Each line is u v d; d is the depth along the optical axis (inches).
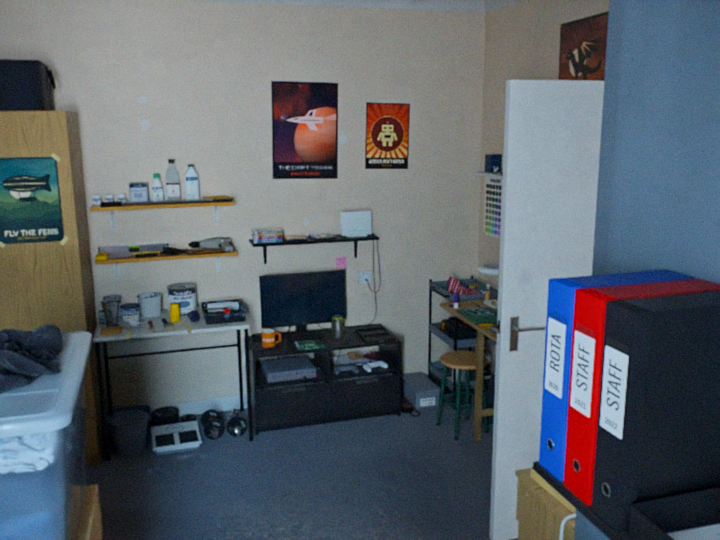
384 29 167.18
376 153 172.89
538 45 151.21
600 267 58.89
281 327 175.03
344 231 169.22
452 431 161.86
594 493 44.40
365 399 166.01
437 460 148.12
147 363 167.09
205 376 171.91
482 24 174.06
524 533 75.90
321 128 167.64
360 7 164.47
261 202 167.12
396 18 167.48
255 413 159.24
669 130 49.95
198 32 155.25
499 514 117.70
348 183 172.42
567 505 68.93
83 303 138.28
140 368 166.85
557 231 109.67
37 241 133.45
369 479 140.45
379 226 177.11
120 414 155.24
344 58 165.83
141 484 139.30
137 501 133.06
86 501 72.36
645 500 42.37
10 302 134.31
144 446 153.45
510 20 162.04
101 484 139.43
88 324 143.48
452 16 171.40
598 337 42.87
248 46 158.94
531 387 114.29
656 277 48.05
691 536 41.28
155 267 163.02
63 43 147.94
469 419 168.27
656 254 52.13
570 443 46.69
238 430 157.20
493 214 176.78
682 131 48.73
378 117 171.16
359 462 147.53
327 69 165.20
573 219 110.06
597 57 131.66
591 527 62.79
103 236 158.25
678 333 40.46
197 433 157.52
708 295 43.06
